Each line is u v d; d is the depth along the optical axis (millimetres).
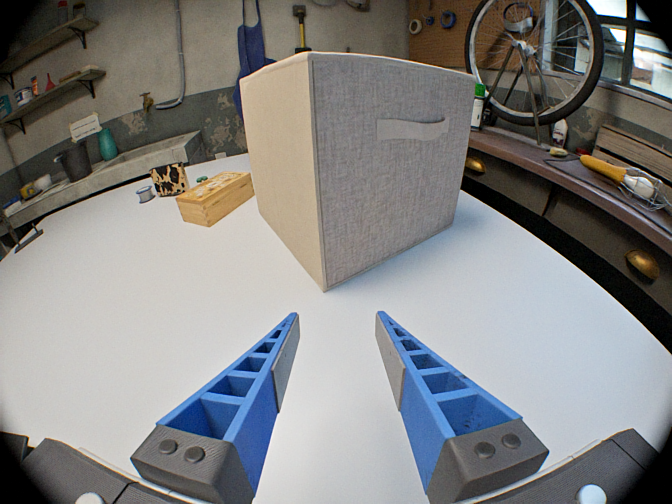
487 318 258
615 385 141
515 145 636
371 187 268
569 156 625
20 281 308
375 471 142
